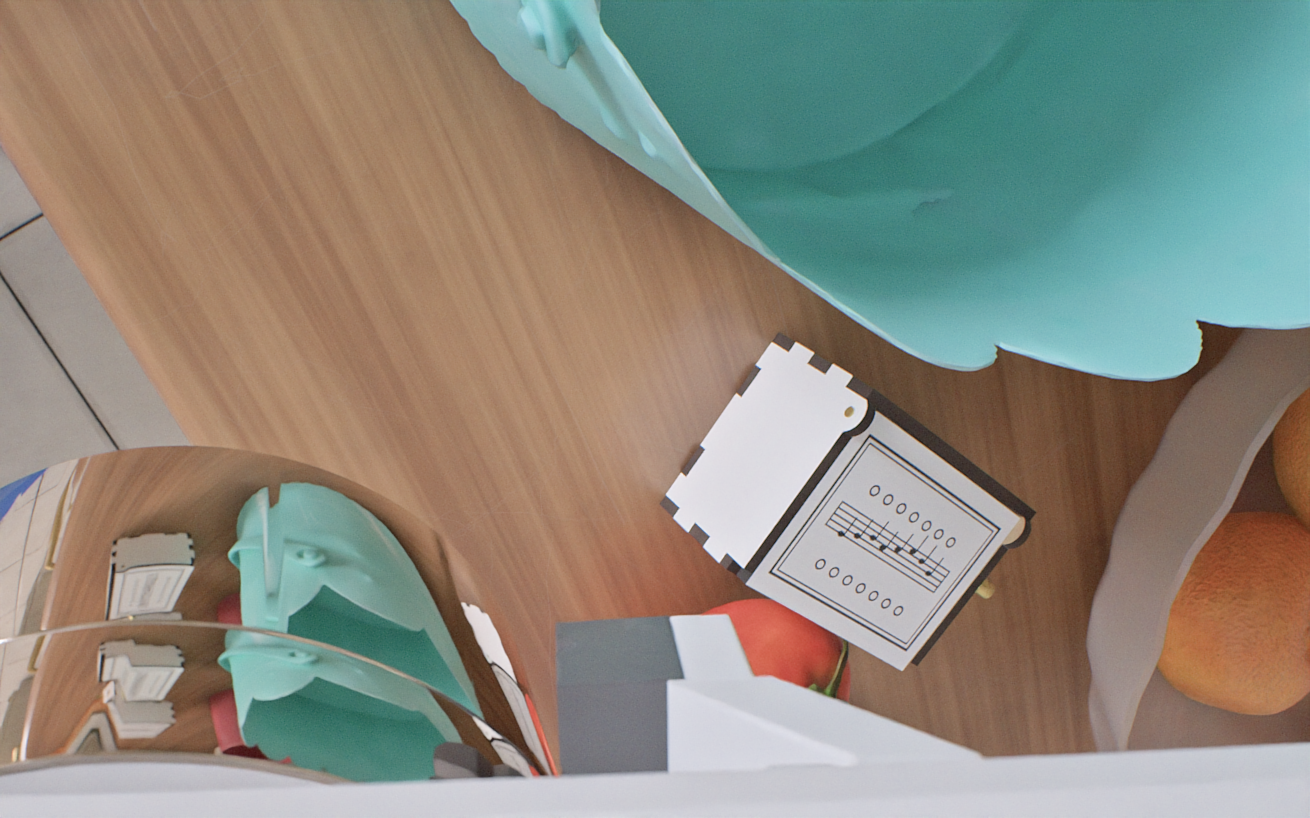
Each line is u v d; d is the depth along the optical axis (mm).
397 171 247
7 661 89
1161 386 340
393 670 98
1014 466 340
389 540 117
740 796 53
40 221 1017
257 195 241
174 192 236
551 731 341
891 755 72
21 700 85
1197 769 52
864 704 373
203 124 231
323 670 93
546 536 306
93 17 214
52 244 1030
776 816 51
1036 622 377
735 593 334
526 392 283
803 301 292
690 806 52
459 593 120
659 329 285
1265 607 322
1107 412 340
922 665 372
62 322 1070
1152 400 342
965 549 294
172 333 252
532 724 116
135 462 115
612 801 53
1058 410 334
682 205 269
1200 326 333
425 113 242
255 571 101
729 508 288
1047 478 346
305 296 256
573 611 321
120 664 88
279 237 247
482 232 260
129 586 96
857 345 303
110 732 82
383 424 277
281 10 223
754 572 278
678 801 53
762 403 290
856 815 50
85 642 90
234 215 242
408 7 230
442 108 243
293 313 257
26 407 1101
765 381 292
